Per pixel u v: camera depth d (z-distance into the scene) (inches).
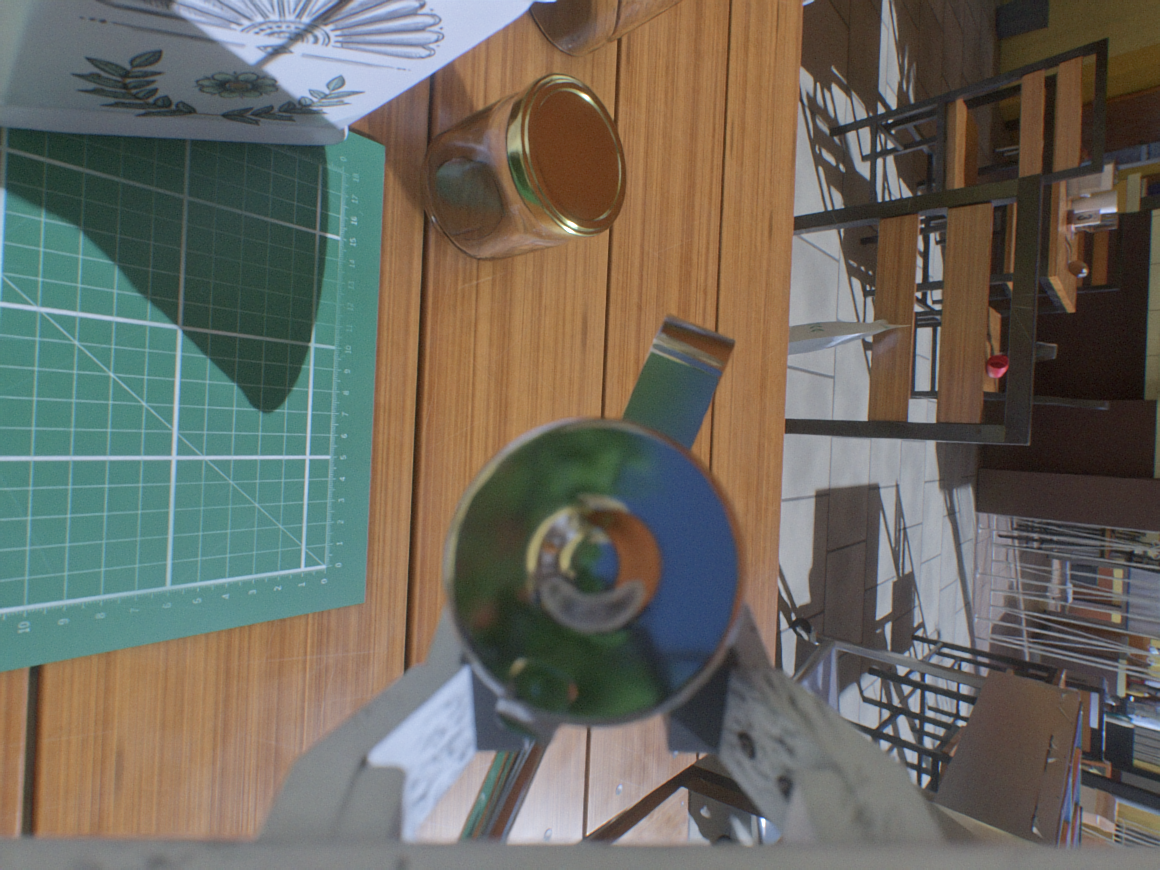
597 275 16.07
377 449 11.63
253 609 9.99
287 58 7.17
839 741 2.96
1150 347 180.51
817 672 83.45
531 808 14.90
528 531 3.01
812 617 98.31
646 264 17.61
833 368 101.57
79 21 5.72
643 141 17.33
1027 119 79.14
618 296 16.73
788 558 90.95
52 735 8.27
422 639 12.49
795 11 24.18
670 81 18.19
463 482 13.11
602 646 2.89
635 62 16.96
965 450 177.42
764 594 23.77
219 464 9.56
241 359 9.74
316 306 10.59
